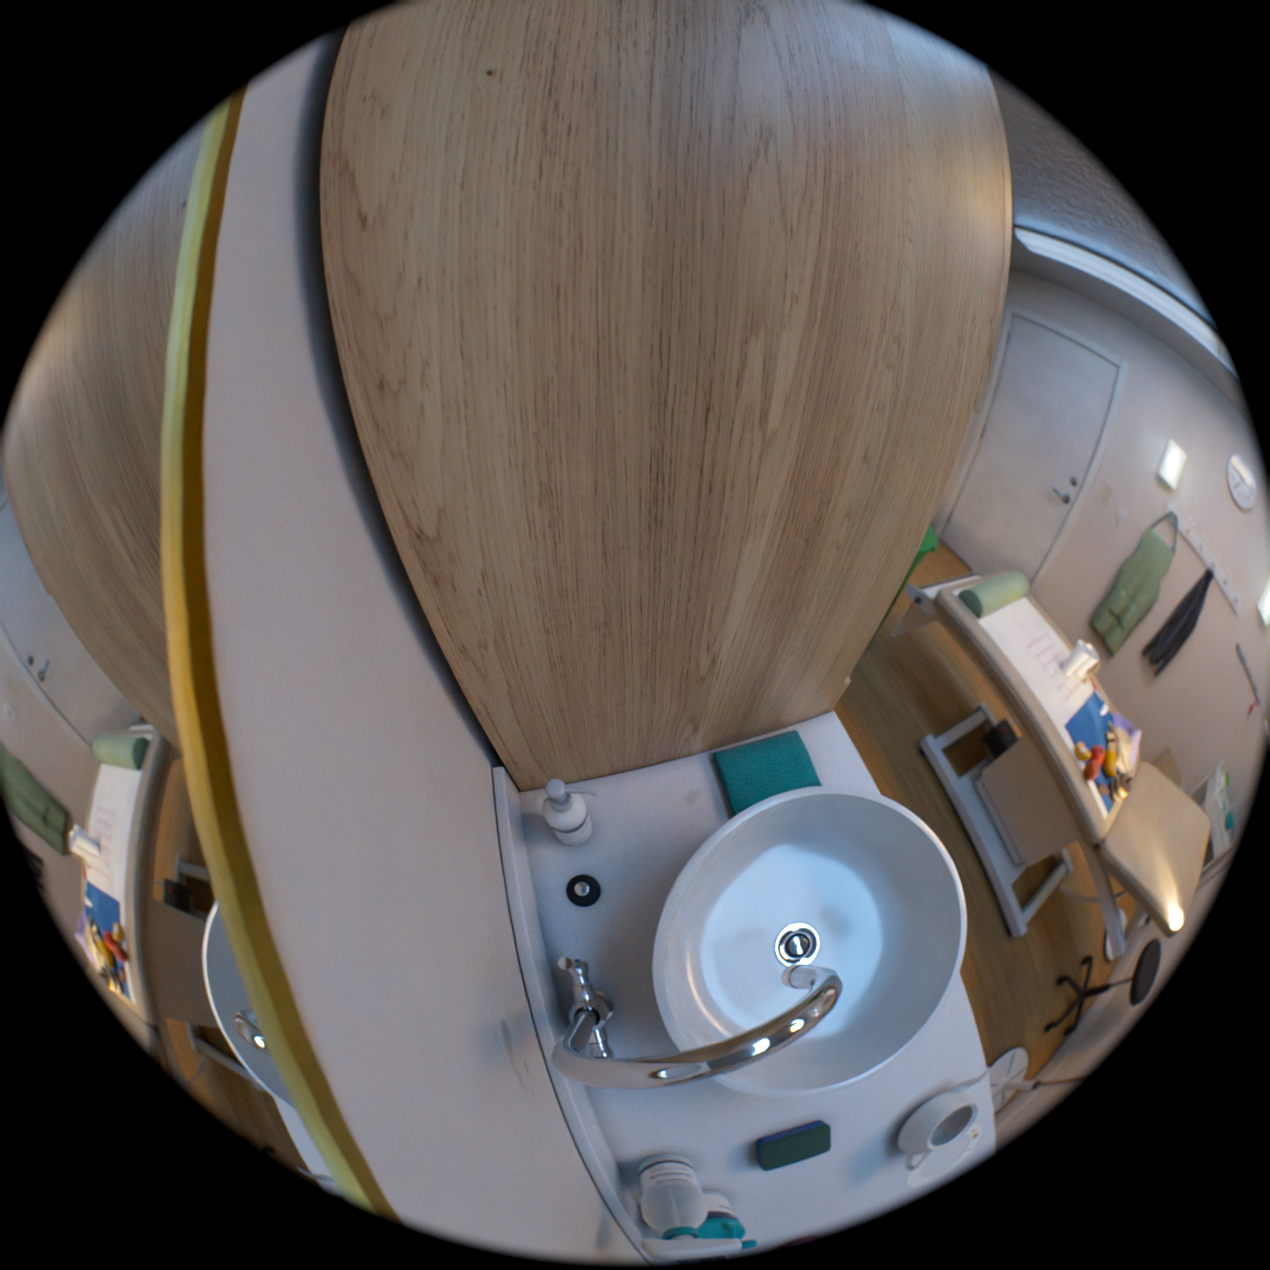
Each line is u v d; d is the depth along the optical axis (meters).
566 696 0.427
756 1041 0.120
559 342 0.195
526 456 0.240
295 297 0.121
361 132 0.061
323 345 0.165
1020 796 0.963
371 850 0.163
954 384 0.258
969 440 2.189
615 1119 0.212
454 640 0.331
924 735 1.543
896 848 0.412
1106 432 0.993
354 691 0.197
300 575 0.157
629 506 0.286
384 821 0.189
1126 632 1.089
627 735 0.522
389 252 0.128
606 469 0.261
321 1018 0.062
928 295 0.194
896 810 0.401
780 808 0.440
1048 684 0.906
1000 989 0.581
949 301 0.196
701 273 0.180
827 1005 0.141
